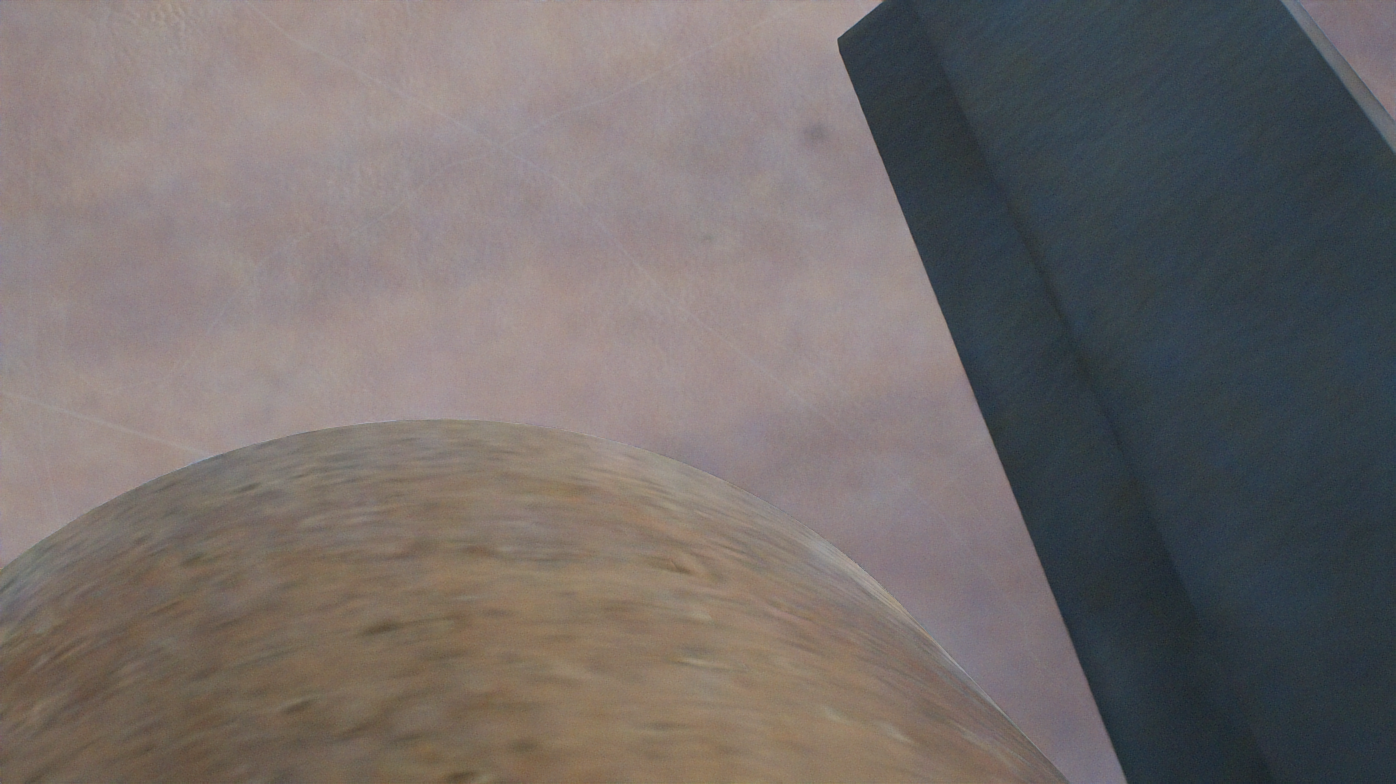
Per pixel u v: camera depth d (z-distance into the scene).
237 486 0.090
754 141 0.201
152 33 0.196
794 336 0.208
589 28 0.197
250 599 0.079
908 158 0.057
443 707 0.069
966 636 0.219
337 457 0.091
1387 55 0.200
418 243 0.204
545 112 0.200
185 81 0.198
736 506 0.092
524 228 0.203
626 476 0.091
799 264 0.205
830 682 0.075
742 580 0.082
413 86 0.199
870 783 0.067
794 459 0.212
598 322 0.207
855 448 0.212
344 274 0.205
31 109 0.198
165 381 0.208
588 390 0.209
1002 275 0.052
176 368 0.207
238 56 0.197
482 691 0.070
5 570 0.093
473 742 0.067
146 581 0.084
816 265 0.205
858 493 0.214
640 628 0.075
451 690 0.070
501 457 0.090
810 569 0.088
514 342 0.207
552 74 0.198
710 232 0.204
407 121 0.200
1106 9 0.053
